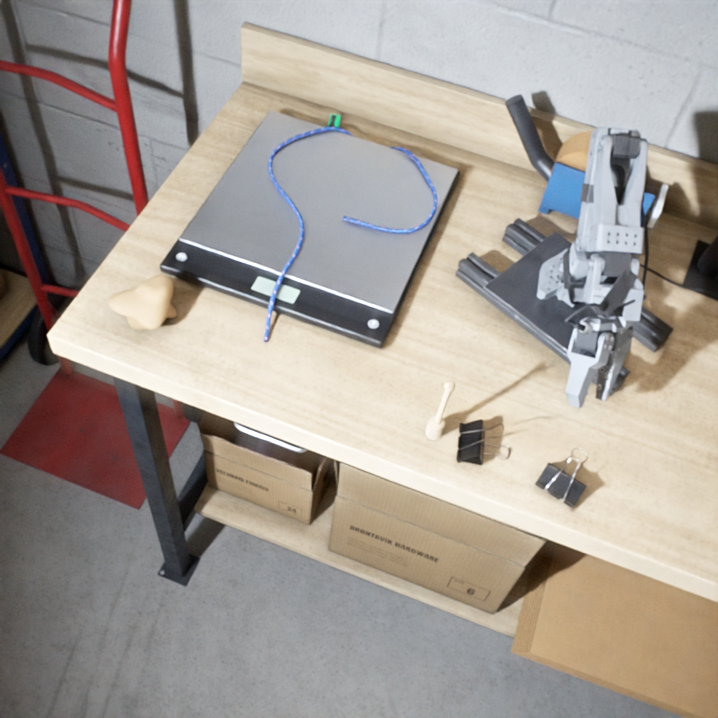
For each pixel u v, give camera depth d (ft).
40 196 5.037
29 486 6.192
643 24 3.529
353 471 4.334
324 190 3.931
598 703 5.619
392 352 3.509
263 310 3.582
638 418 3.418
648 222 3.883
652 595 5.281
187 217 3.861
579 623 5.138
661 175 3.983
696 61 3.568
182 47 4.532
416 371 3.463
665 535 3.121
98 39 4.705
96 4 4.515
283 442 3.521
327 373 3.421
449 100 4.092
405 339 3.555
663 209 4.128
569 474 3.239
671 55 3.588
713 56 3.525
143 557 5.951
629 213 3.027
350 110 4.360
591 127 3.969
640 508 3.179
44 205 6.146
